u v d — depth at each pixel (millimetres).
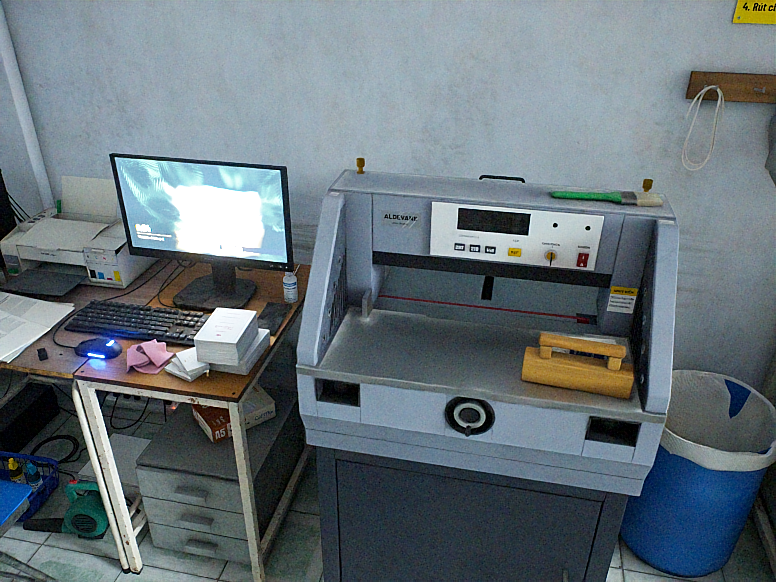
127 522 1849
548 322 1424
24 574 1946
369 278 1436
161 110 2066
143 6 1916
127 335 1717
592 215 1257
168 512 1894
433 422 1273
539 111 1825
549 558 1423
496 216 1297
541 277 1349
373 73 1870
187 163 1710
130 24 1951
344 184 1375
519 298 1516
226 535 1889
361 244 1399
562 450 1240
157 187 1765
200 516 1872
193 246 1834
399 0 1761
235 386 1545
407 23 1785
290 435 2063
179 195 1763
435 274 1619
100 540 2056
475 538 1441
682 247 1927
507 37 1749
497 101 1836
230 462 1836
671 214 1243
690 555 1883
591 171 1875
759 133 1734
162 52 1972
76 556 2003
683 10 1633
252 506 1694
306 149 2027
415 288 1554
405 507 1440
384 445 1363
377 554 1537
